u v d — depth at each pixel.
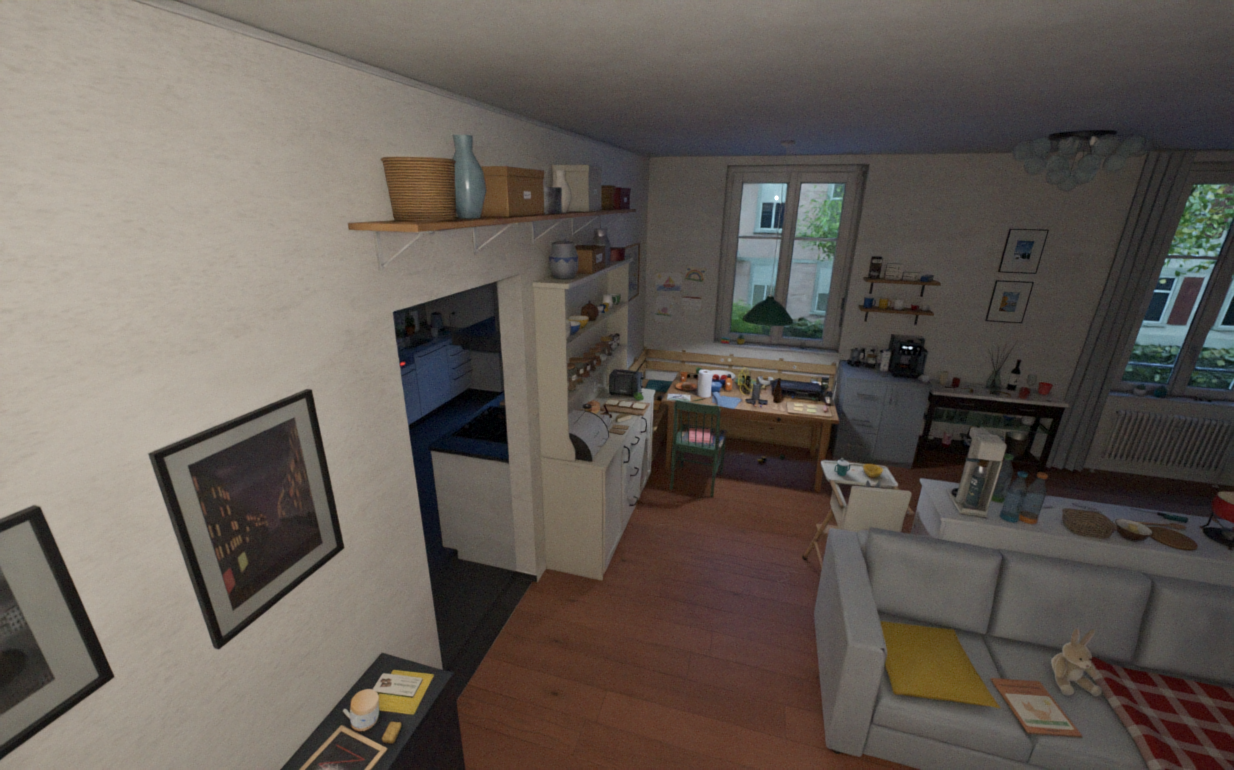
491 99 2.240
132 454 1.139
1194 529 2.785
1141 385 4.813
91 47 1.000
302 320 1.523
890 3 1.101
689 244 5.532
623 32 1.312
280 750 1.611
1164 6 1.104
